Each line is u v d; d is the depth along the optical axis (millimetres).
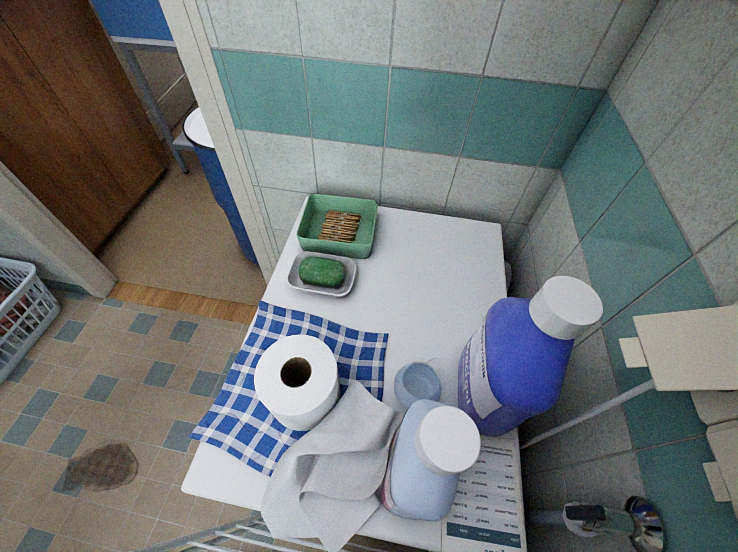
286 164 745
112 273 1665
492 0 453
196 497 1124
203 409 1293
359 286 633
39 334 1445
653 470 320
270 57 568
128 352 1422
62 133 1418
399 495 292
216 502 1117
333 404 463
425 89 563
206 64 595
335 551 404
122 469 1166
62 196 1463
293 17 514
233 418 487
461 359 523
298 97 616
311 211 725
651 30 428
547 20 459
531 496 542
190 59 593
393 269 659
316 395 416
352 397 465
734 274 274
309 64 565
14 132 1243
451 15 475
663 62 397
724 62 314
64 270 1409
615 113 482
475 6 462
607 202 466
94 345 1437
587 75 503
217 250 1769
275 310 594
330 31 520
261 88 614
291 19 516
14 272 1434
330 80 580
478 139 616
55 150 1402
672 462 302
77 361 1393
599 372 425
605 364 416
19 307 1407
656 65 409
